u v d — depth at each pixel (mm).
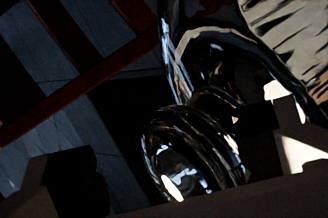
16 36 3763
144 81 2893
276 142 167
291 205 125
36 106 1224
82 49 1263
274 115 172
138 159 3387
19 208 165
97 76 1249
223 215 128
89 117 3579
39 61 3697
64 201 174
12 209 164
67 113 3796
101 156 3753
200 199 135
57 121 3994
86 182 174
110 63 1255
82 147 183
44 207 171
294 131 163
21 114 1219
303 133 161
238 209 128
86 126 3682
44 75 3753
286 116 170
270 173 171
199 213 130
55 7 1273
